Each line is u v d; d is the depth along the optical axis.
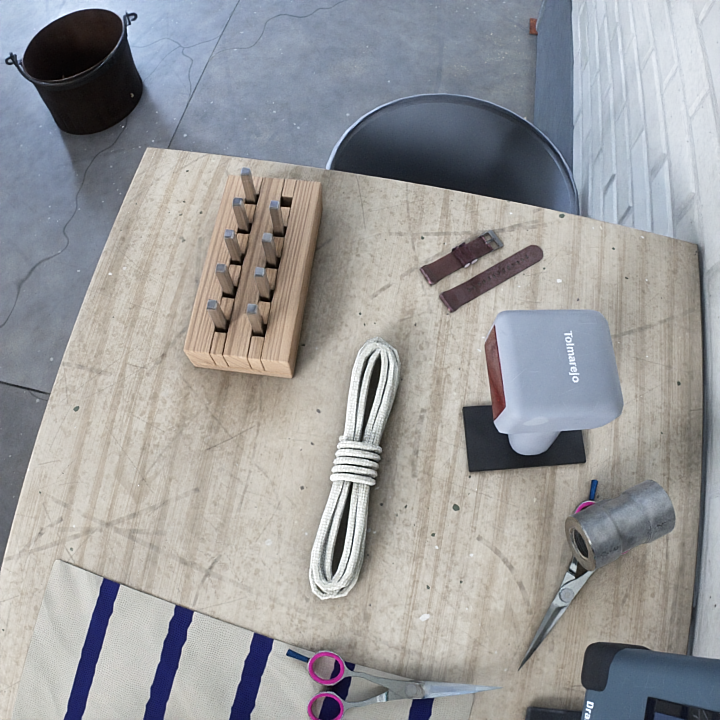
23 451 1.442
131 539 0.480
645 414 0.524
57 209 1.695
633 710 0.304
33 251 1.645
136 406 0.520
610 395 0.330
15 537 0.476
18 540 0.476
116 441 0.509
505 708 0.438
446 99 1.154
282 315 0.507
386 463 0.507
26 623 0.451
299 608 0.465
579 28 1.317
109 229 1.669
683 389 0.532
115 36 1.767
